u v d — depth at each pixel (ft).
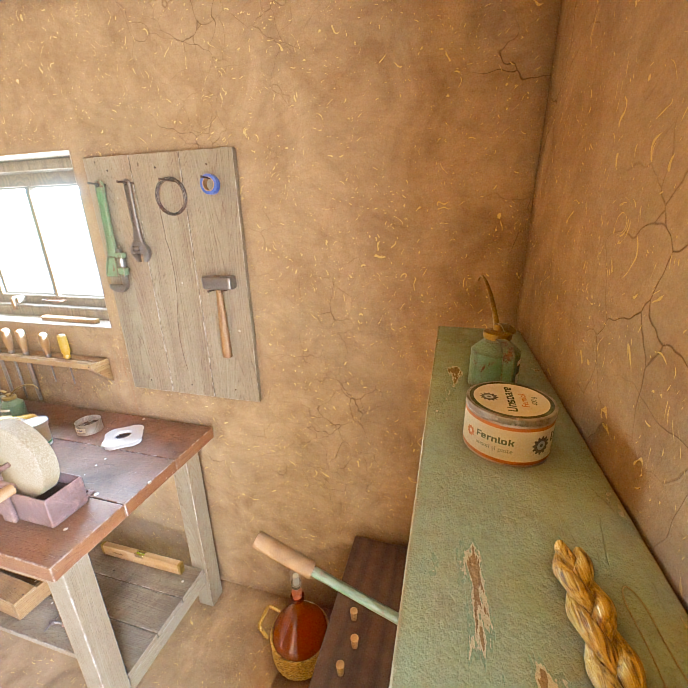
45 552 2.821
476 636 0.810
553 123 2.438
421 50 2.771
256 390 4.136
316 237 3.454
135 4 3.224
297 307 3.744
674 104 1.076
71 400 5.156
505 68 2.669
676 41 1.090
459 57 2.722
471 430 1.437
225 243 3.652
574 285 1.797
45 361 4.663
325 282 3.574
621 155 1.392
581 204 1.781
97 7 3.323
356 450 4.118
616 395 1.296
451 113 2.846
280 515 4.774
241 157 3.399
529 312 2.707
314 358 3.883
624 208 1.337
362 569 3.999
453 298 3.291
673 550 0.938
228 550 5.285
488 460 1.393
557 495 1.214
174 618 4.414
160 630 4.194
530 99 2.687
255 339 3.991
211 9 3.069
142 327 4.292
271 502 4.742
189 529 4.743
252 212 3.544
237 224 3.552
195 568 4.920
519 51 2.618
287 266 3.628
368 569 3.997
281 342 3.931
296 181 3.335
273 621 4.949
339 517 4.510
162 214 3.740
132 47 3.350
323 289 3.603
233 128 3.333
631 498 1.151
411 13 2.716
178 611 4.476
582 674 0.741
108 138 3.709
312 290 3.639
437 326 3.412
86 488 3.495
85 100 3.645
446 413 1.736
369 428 3.977
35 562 2.739
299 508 4.642
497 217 2.989
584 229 1.717
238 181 3.464
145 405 4.795
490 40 2.642
